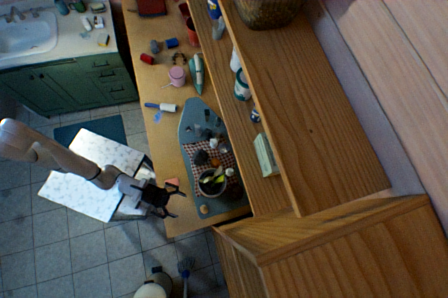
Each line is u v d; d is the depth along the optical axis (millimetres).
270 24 585
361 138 530
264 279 340
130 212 1874
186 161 1219
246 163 881
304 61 587
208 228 2053
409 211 409
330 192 474
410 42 400
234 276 921
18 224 1861
